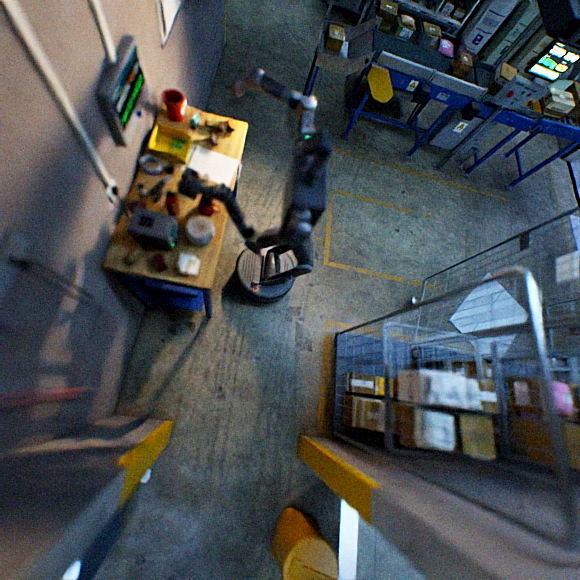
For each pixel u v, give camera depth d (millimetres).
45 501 695
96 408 1649
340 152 3177
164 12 1450
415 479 1380
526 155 3928
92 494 765
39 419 1115
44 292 998
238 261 2252
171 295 2117
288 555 1629
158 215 1353
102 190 1249
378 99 2750
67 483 810
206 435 2063
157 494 1897
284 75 3343
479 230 3295
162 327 2216
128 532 1806
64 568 626
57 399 1216
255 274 2249
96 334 1464
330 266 2712
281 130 3081
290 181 1288
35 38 762
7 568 468
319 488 2123
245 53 3309
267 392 2245
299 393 2297
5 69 695
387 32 2977
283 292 2259
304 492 2094
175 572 1799
